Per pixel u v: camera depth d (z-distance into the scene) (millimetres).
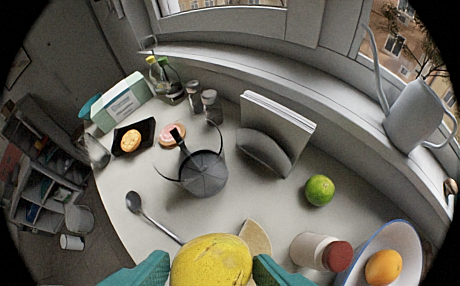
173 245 214
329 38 177
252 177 270
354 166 238
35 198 588
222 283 62
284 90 224
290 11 171
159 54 394
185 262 72
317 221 210
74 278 612
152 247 212
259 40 284
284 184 255
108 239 958
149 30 463
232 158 296
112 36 598
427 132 70
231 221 231
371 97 191
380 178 194
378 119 163
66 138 1009
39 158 632
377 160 182
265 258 80
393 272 68
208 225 231
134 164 314
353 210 204
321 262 109
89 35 564
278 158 230
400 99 107
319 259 116
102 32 650
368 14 88
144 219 242
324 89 207
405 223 100
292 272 171
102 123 361
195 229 228
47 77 591
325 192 196
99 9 383
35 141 634
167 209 251
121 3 279
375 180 207
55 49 374
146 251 207
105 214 1100
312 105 205
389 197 190
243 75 260
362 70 172
